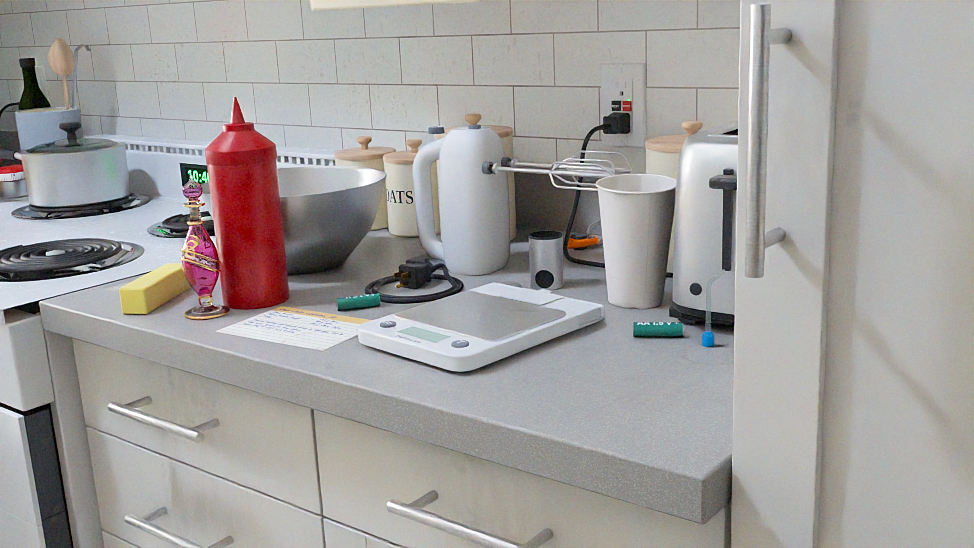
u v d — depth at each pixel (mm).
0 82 2458
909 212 628
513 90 1522
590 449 772
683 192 1004
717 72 1315
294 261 1301
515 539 892
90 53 2193
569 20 1435
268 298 1181
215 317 1150
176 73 2022
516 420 828
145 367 1207
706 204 987
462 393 892
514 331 983
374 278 1292
